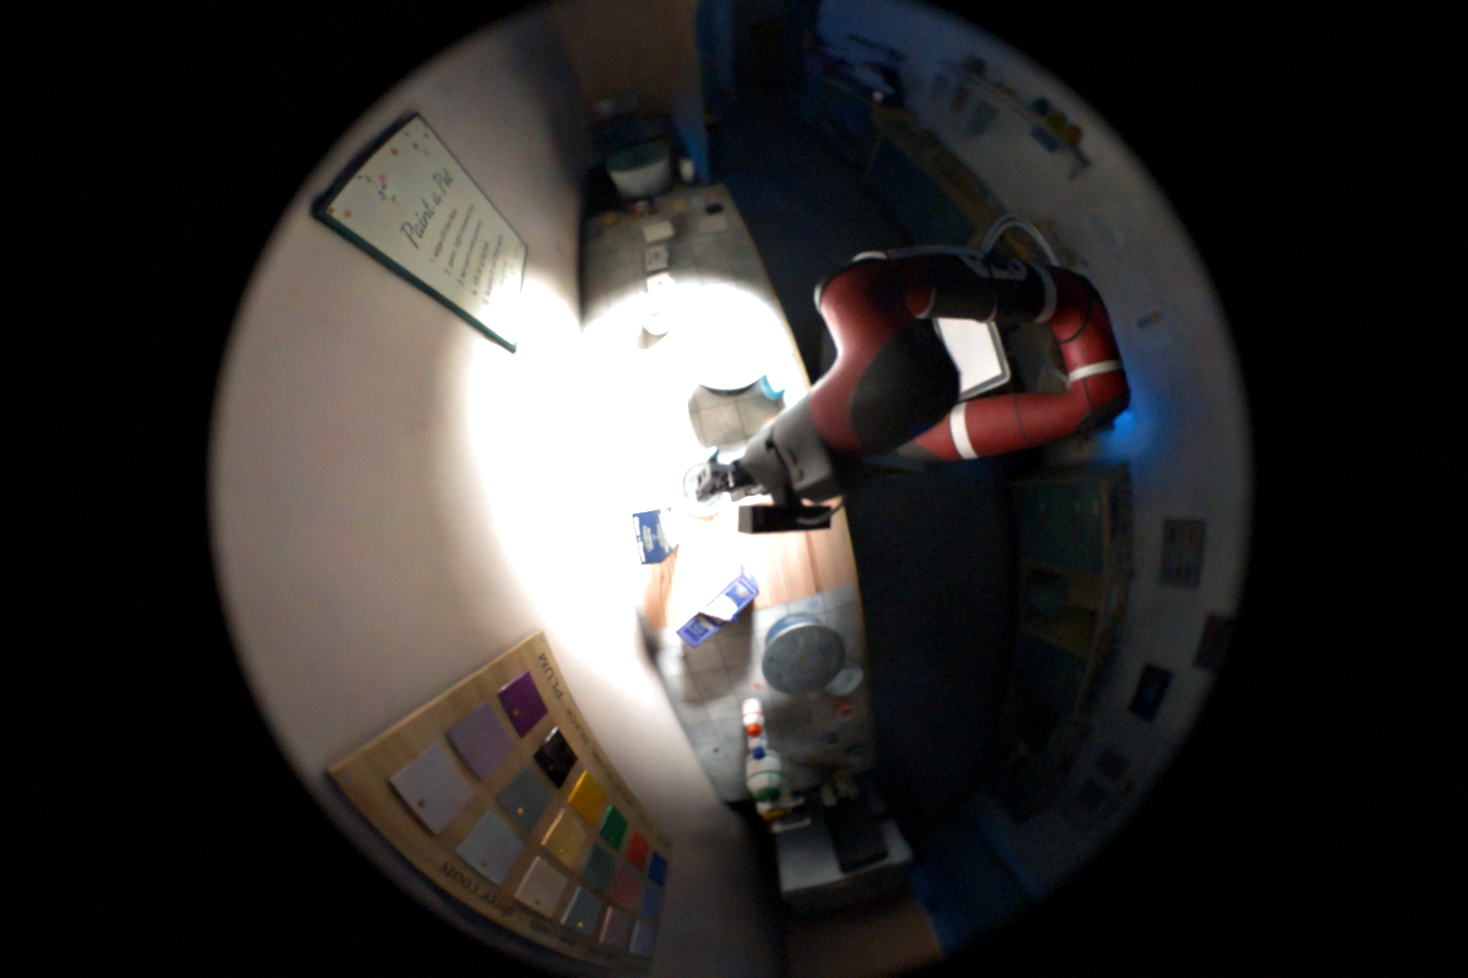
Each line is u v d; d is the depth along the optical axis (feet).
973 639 5.273
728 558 2.475
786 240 5.646
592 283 2.588
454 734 0.440
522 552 1.255
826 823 2.399
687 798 1.723
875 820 1.998
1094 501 2.763
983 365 1.265
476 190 0.744
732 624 2.459
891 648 5.306
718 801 2.286
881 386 0.649
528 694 0.865
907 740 5.181
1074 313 0.578
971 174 3.120
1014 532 5.282
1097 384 0.594
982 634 5.272
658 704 2.154
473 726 0.529
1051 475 4.161
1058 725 2.649
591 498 2.245
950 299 0.747
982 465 5.423
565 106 1.538
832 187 5.738
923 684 5.252
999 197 2.984
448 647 0.630
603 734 1.267
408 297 0.570
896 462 2.899
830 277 0.792
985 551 5.352
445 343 0.840
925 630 5.309
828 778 2.367
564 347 2.152
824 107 4.579
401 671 0.402
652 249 2.527
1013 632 5.193
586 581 1.818
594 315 2.571
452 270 0.774
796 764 2.385
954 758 5.093
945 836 3.719
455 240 0.733
